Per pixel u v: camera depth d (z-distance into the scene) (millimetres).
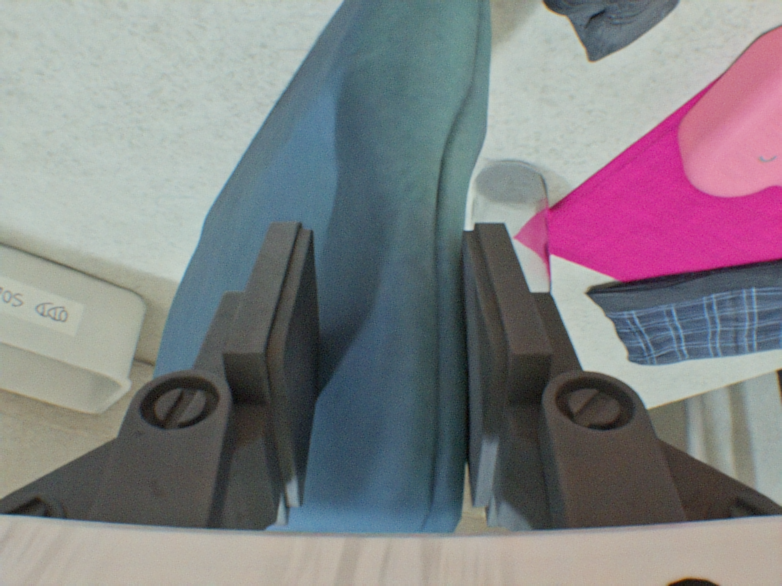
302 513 104
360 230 121
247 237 166
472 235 104
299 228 106
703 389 573
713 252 363
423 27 133
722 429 772
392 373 98
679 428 834
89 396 573
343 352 112
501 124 290
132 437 65
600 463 62
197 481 60
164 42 260
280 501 88
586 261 388
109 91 289
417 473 90
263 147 198
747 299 398
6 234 428
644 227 349
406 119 124
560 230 361
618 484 60
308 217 140
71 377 572
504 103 277
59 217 400
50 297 447
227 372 76
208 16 246
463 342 103
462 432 96
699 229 344
